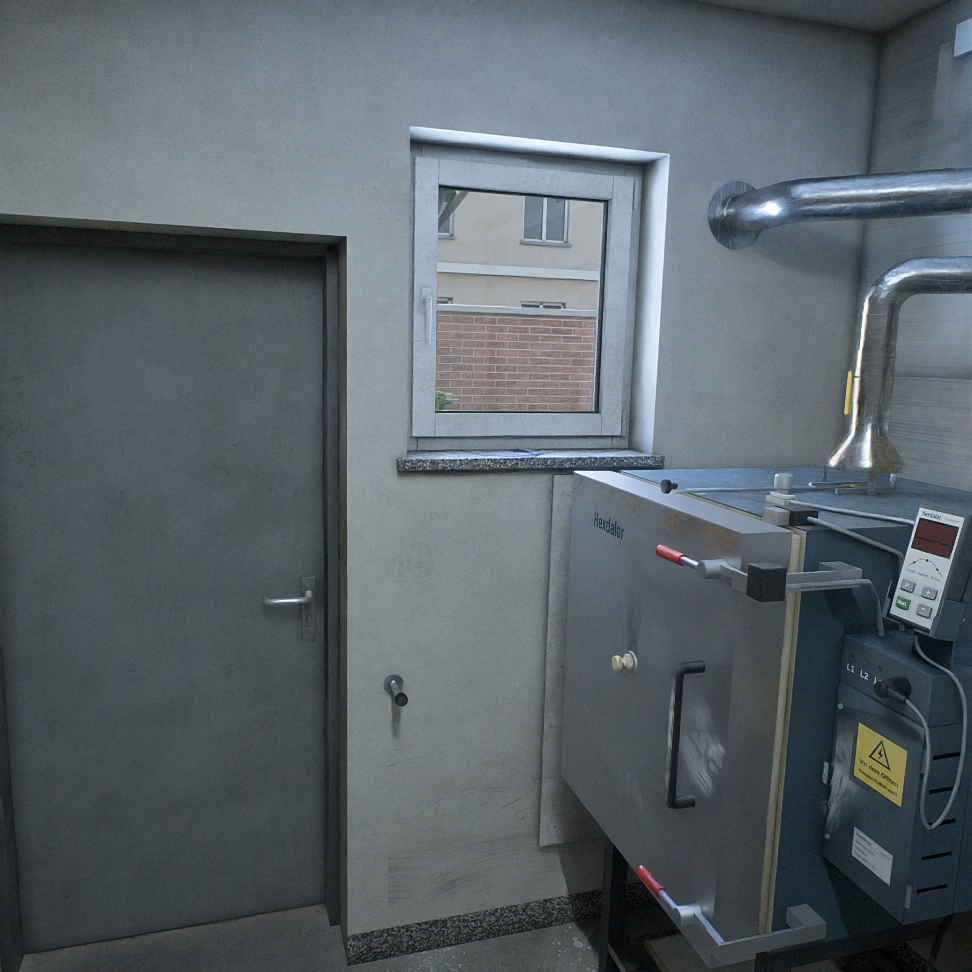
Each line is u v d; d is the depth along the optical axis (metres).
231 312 2.290
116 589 2.317
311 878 2.631
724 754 1.461
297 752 2.550
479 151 2.285
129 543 2.308
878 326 1.809
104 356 2.213
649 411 2.434
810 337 2.522
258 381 2.340
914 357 2.337
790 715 1.486
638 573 1.758
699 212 2.346
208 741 2.463
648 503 1.709
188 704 2.428
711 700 1.497
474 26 2.083
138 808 2.433
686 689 1.580
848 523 1.502
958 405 2.171
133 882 2.464
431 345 2.310
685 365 2.411
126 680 2.365
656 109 2.260
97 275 2.177
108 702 2.360
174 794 2.458
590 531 1.991
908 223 2.347
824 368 2.555
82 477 2.245
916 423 2.305
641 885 2.664
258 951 2.449
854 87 2.429
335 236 2.084
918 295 2.319
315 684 2.532
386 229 2.099
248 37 1.936
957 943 2.241
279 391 2.362
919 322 2.317
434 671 2.332
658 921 2.623
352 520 2.193
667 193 2.308
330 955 2.440
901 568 1.379
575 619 2.091
